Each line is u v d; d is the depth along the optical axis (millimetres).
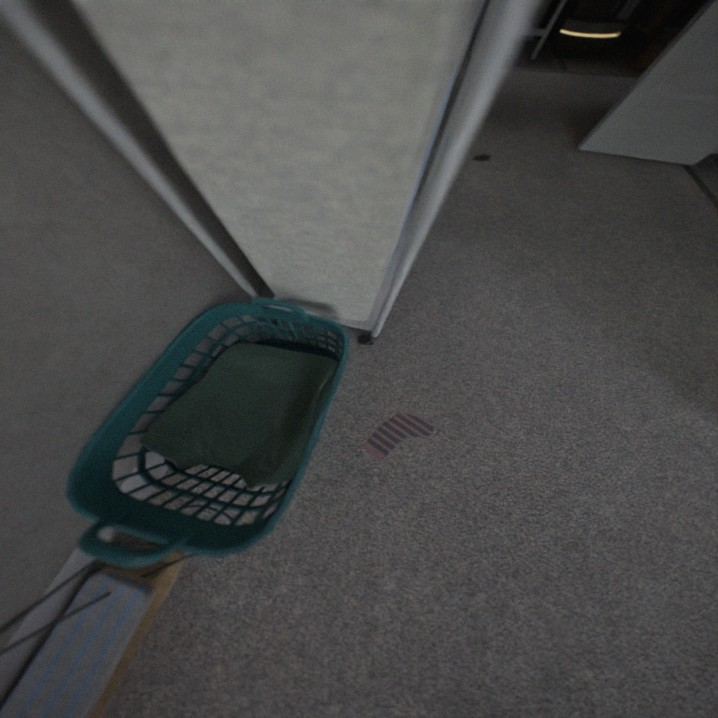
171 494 475
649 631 383
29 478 277
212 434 427
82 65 209
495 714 340
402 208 233
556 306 732
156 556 228
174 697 346
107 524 255
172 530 274
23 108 187
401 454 515
